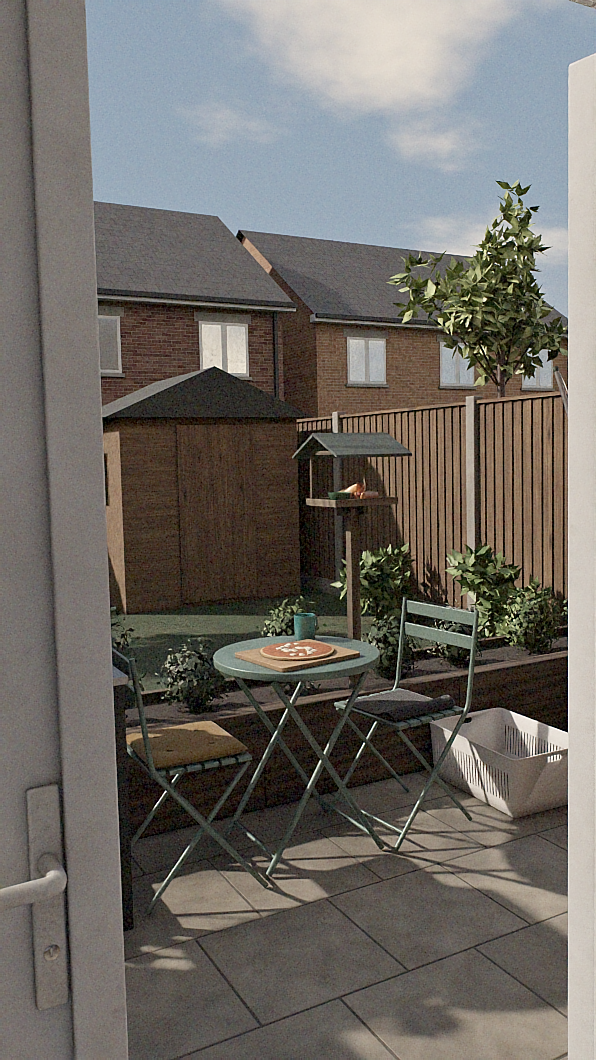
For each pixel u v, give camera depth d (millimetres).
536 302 9144
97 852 847
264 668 2837
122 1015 870
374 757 3676
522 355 9655
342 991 2243
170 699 3590
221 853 3047
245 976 2318
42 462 816
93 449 823
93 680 836
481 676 3939
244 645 3196
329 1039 2060
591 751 1400
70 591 820
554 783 3344
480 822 3252
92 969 852
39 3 777
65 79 791
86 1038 853
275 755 3443
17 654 815
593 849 1409
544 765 3310
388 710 3106
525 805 3288
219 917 2621
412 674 4093
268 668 2836
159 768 2657
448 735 3609
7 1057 832
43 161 786
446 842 3091
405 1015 2141
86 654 831
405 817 3312
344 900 2704
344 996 2226
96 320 818
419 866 2915
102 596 835
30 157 796
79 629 826
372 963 2364
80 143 801
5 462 800
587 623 1390
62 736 825
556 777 3346
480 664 4255
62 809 844
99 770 844
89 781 839
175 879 2865
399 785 3635
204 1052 2025
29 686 822
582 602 1395
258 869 2921
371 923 2567
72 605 822
